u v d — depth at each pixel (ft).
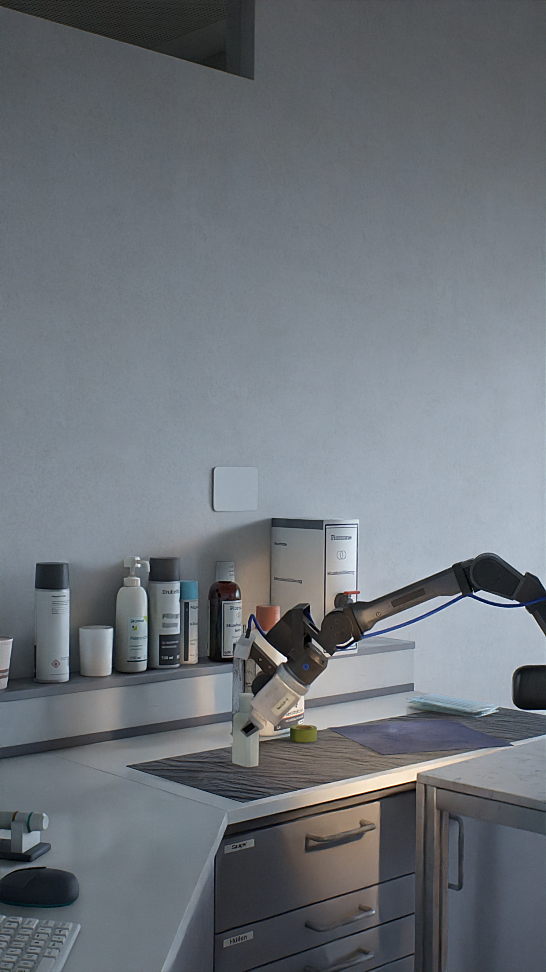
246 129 9.180
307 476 9.646
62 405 8.146
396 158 10.281
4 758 7.426
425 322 10.553
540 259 11.634
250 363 9.237
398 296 10.321
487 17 11.058
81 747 7.744
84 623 8.284
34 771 7.113
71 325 8.185
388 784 7.138
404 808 7.332
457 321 10.836
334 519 9.133
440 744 7.871
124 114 8.446
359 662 9.480
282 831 6.675
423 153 10.506
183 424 8.822
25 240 7.944
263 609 8.186
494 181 11.156
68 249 8.161
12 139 7.872
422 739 8.046
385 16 10.169
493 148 11.140
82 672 8.036
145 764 7.298
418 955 6.871
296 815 6.757
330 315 9.791
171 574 8.380
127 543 8.510
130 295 8.499
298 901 6.762
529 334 11.536
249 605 9.263
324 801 6.793
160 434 8.687
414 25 10.409
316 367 9.696
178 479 8.799
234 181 9.109
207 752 7.621
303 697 8.365
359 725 8.499
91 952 4.446
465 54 10.860
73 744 7.752
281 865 6.673
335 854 6.949
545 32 11.639
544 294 11.684
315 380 9.690
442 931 6.860
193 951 5.586
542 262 11.656
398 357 10.331
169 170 8.709
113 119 8.386
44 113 8.026
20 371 7.933
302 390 9.598
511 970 8.051
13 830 5.492
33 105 7.970
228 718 8.600
